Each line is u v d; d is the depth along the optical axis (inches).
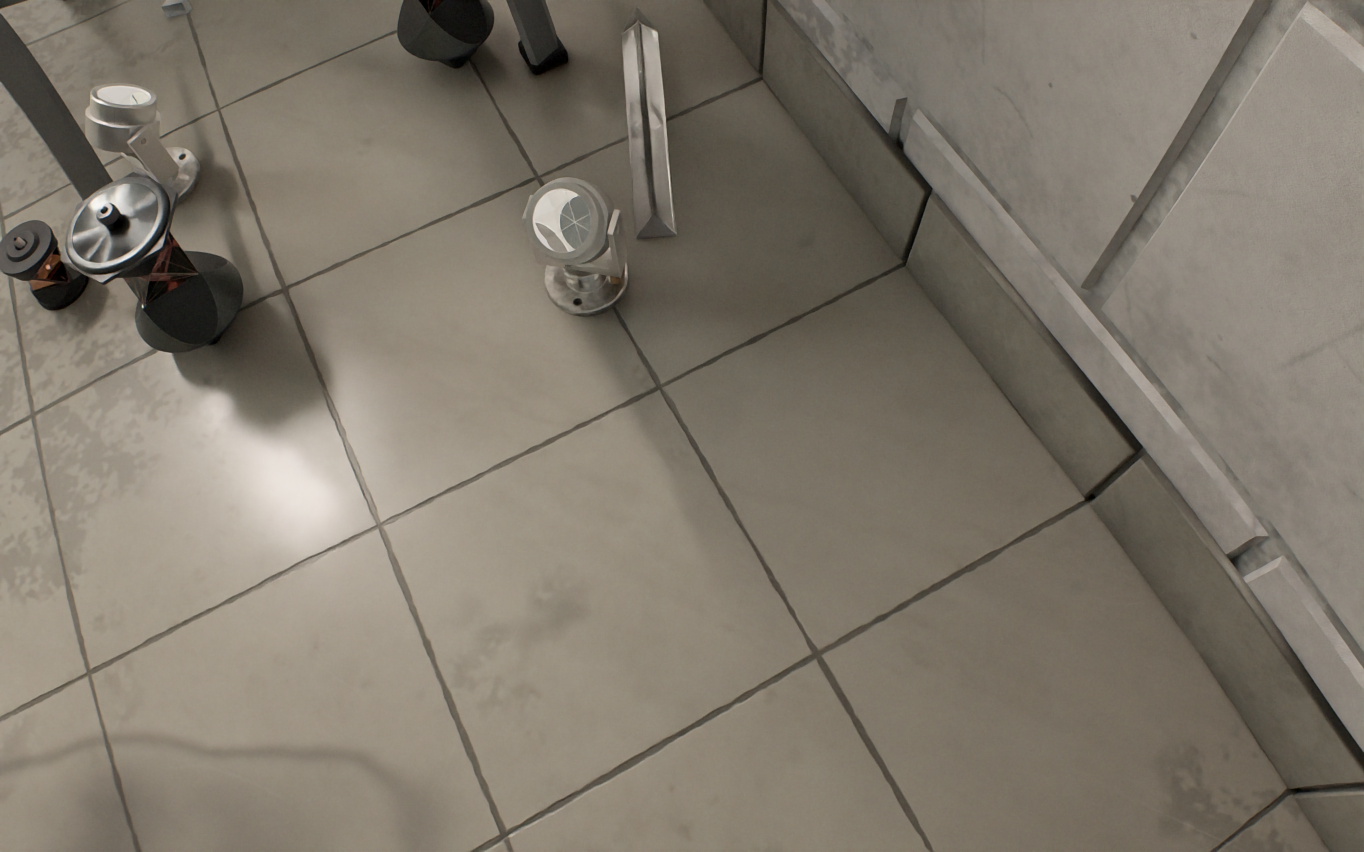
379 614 20.74
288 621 20.74
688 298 24.00
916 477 21.68
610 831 18.70
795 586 20.67
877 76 21.57
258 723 19.80
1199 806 18.41
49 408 23.29
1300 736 17.20
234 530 21.70
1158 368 17.17
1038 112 16.93
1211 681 19.47
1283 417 14.65
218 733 19.73
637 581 20.84
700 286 24.14
